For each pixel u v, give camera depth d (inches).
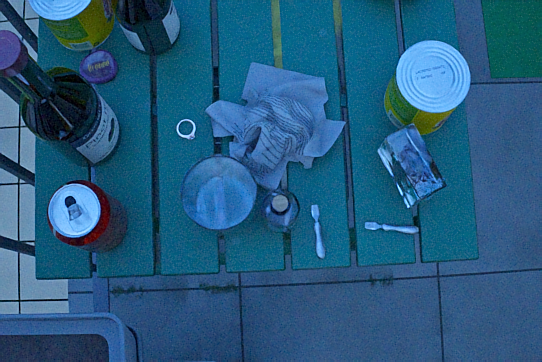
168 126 34.36
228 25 35.14
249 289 61.04
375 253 33.30
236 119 33.62
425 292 61.02
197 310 60.74
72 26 32.02
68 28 32.15
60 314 23.72
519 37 64.54
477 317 60.68
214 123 33.64
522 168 62.77
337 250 33.34
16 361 24.25
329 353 60.19
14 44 22.71
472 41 64.65
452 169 33.88
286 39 34.99
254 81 34.60
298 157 33.34
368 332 60.48
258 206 33.70
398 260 33.23
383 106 34.40
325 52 34.86
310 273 61.27
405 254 33.27
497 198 62.34
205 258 33.35
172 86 34.67
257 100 32.91
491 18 64.82
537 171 62.73
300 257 33.31
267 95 32.68
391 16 35.13
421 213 33.57
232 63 34.82
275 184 33.62
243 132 33.50
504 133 63.28
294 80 34.38
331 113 34.37
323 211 33.63
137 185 33.92
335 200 33.71
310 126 33.28
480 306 60.83
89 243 29.77
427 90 30.40
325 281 61.16
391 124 34.26
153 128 63.24
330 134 33.66
